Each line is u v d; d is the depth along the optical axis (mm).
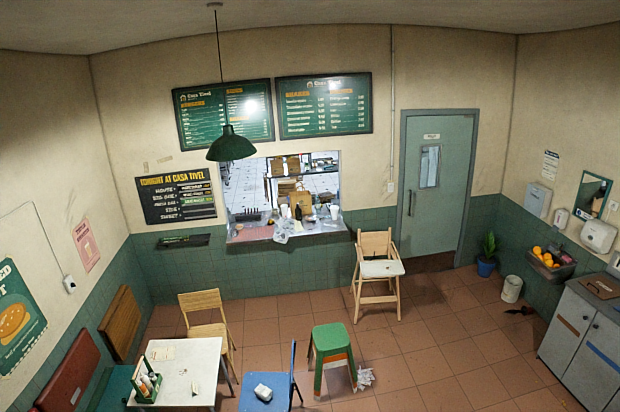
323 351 2415
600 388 1993
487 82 3220
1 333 1495
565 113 2596
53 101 2122
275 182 7648
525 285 3421
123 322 2785
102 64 2677
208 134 3080
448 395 2494
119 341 2636
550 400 2269
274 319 3593
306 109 3106
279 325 3502
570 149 2601
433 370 2768
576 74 2400
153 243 3499
